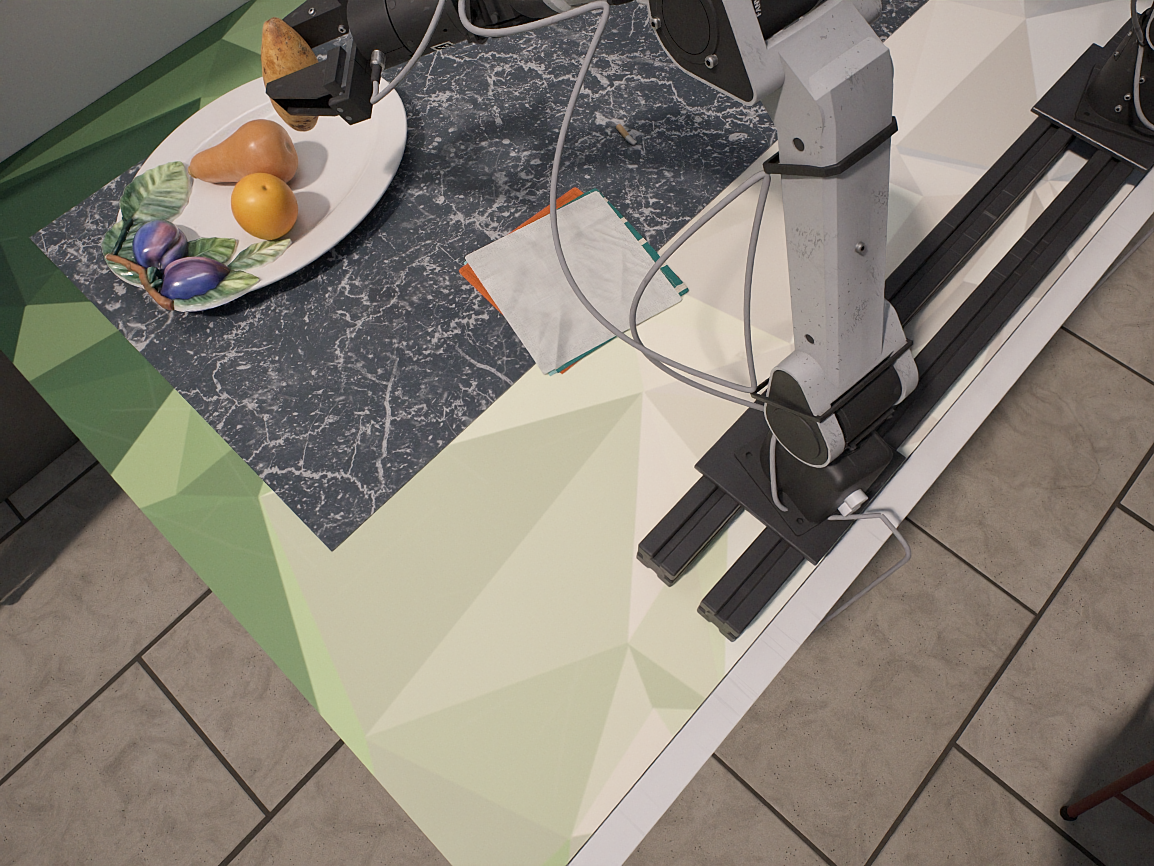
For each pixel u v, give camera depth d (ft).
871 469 1.959
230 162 2.737
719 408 2.503
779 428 1.899
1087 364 5.701
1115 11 3.167
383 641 2.238
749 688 2.167
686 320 2.639
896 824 4.542
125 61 3.120
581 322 2.622
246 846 4.592
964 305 2.477
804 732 4.748
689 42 1.317
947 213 2.629
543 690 2.171
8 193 2.950
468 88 3.087
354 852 4.562
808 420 1.774
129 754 4.815
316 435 2.497
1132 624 4.951
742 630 2.093
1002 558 5.141
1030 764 4.644
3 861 4.595
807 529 2.164
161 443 2.511
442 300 2.689
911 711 4.779
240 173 2.757
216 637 5.085
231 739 4.829
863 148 1.343
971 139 2.920
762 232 2.776
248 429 2.512
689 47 1.325
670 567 2.165
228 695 4.936
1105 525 5.214
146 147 3.023
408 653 2.222
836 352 1.666
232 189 2.872
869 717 4.772
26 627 5.145
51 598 5.219
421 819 2.049
